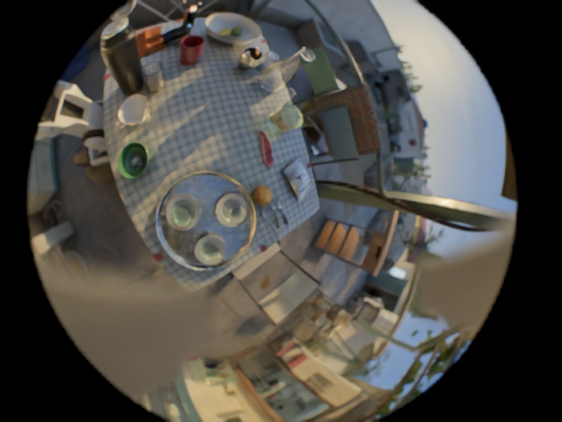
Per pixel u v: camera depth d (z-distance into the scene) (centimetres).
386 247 127.9
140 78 17.3
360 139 75.1
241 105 42.4
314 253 200.8
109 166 48.2
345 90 64.1
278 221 56.9
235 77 38.5
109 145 20.0
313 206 69.4
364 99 58.1
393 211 125.7
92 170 37.7
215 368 118.1
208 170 40.5
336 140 81.9
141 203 29.7
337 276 273.6
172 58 23.2
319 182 135.1
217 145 40.8
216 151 41.0
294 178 55.6
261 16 79.1
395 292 360.0
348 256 172.8
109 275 54.6
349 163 226.5
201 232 41.3
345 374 100.4
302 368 119.7
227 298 129.1
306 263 193.9
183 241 38.1
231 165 44.5
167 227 34.9
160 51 18.9
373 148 70.5
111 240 60.5
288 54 126.2
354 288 408.3
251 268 88.8
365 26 73.6
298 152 59.4
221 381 77.7
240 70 38.6
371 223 339.4
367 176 266.3
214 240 42.7
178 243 37.2
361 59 153.2
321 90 69.7
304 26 101.4
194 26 20.2
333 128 79.1
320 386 71.1
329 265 237.2
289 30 116.7
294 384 202.3
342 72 203.3
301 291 72.3
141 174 25.9
